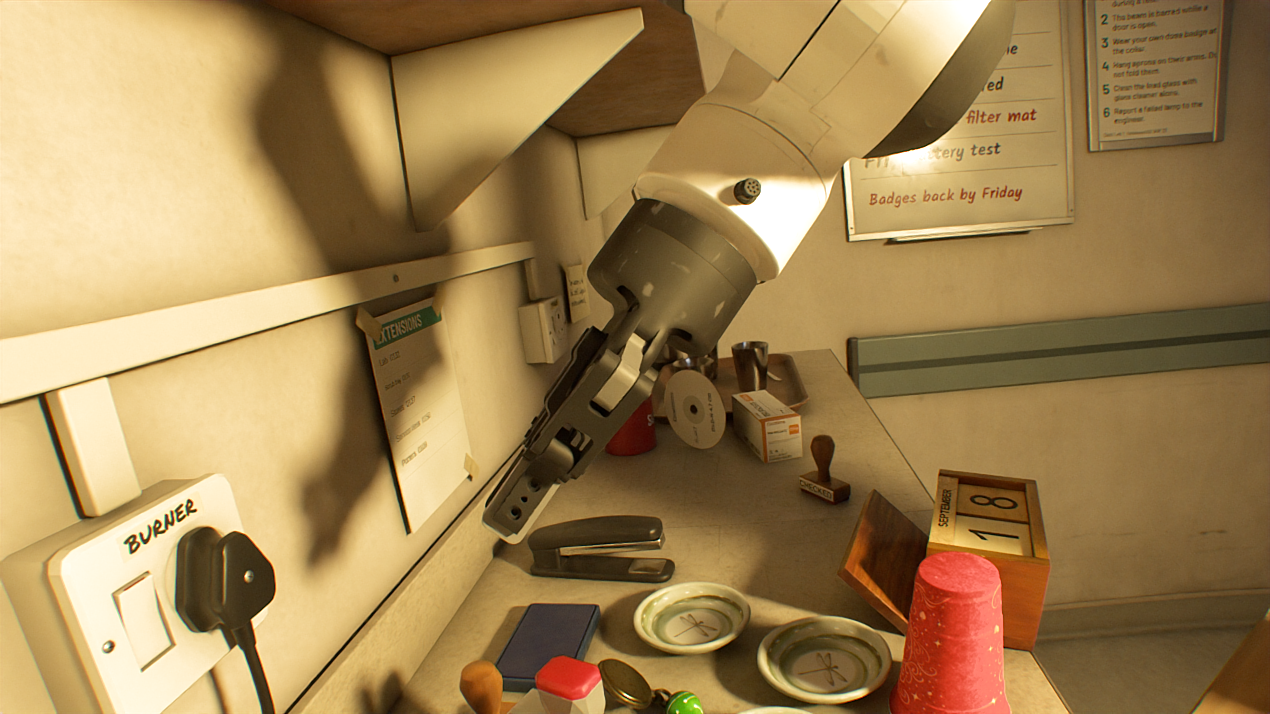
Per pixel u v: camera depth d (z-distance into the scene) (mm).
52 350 240
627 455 962
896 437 1569
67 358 246
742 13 238
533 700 348
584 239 1340
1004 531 477
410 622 510
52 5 264
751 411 905
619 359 263
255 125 397
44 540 242
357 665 431
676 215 297
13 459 236
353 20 461
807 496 754
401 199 594
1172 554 1533
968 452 1551
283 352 416
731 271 301
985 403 1517
